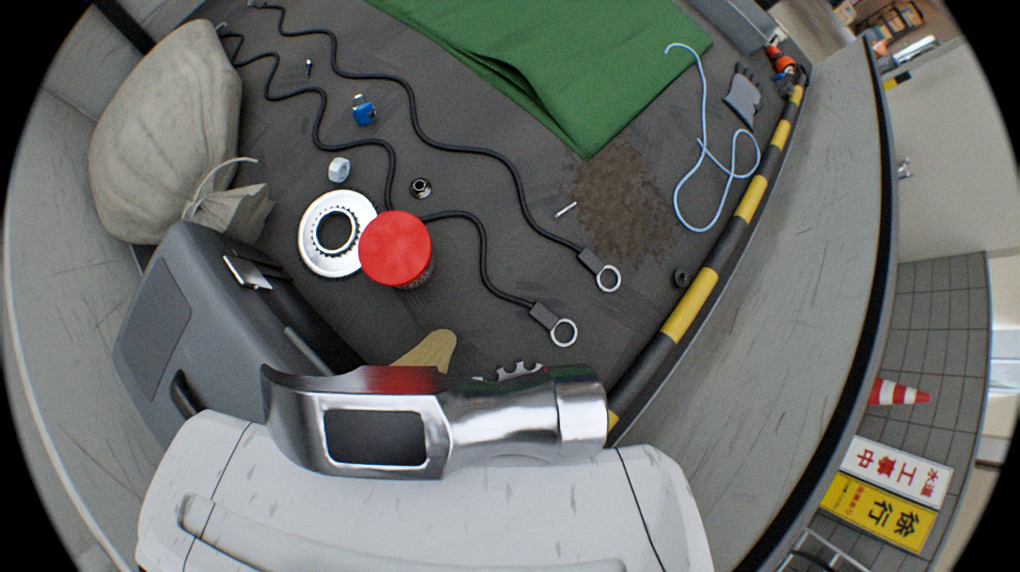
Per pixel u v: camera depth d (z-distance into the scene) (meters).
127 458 0.129
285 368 0.202
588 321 0.427
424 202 0.398
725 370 0.354
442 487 0.082
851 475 1.030
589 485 0.084
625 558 0.062
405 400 0.070
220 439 0.078
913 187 1.060
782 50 0.616
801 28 1.838
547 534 0.070
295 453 0.066
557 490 0.082
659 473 0.084
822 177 0.385
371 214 0.380
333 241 0.374
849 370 0.188
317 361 0.242
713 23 0.545
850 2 2.201
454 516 0.074
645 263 0.448
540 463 0.091
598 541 0.067
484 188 0.413
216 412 0.089
